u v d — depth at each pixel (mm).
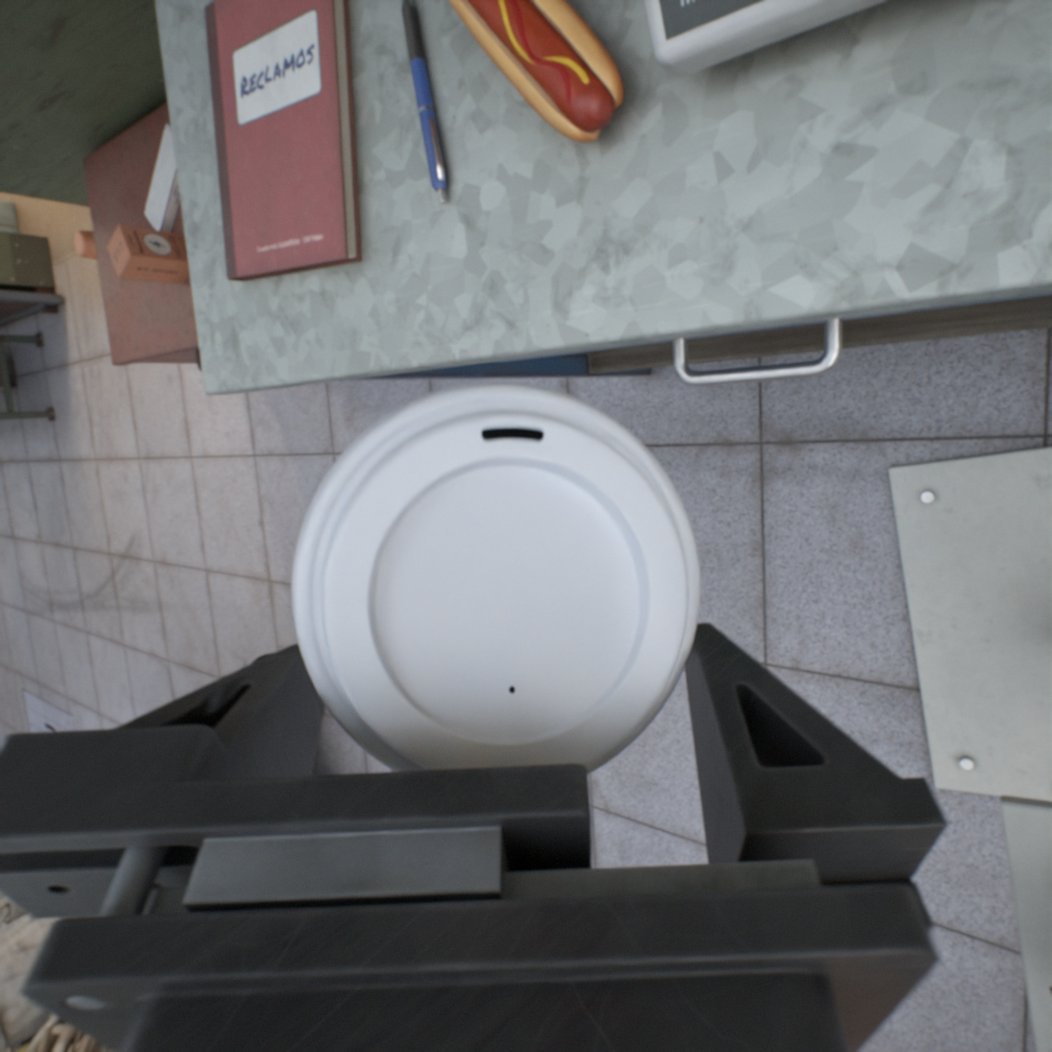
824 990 79
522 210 427
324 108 497
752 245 348
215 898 88
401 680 126
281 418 2076
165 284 1397
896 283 313
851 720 1198
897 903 80
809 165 327
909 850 117
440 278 476
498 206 438
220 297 642
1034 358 973
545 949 79
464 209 454
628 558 135
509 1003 78
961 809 1114
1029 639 1015
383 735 123
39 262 2861
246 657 2410
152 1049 77
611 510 133
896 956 77
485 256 450
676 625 131
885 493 1113
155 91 1303
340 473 132
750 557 1264
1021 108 277
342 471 132
